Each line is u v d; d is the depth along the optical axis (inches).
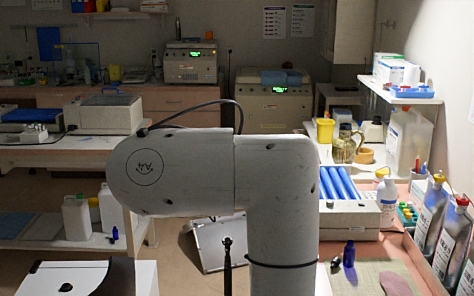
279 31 156.87
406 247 51.07
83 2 145.08
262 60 160.53
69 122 87.47
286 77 136.89
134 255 89.97
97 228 99.53
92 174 150.83
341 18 105.08
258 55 159.93
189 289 94.06
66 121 87.40
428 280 44.56
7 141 85.20
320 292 44.16
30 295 65.51
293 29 156.57
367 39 106.69
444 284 42.94
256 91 136.13
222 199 21.99
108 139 84.49
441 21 69.05
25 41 158.77
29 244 92.51
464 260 40.82
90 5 146.56
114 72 145.47
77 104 86.37
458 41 63.42
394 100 68.22
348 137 74.28
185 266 102.21
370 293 43.79
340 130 74.35
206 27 156.70
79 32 157.59
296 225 22.30
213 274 99.30
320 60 160.28
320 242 53.27
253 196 22.46
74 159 83.01
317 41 157.96
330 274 46.93
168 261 104.09
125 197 22.01
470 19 59.72
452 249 41.67
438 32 70.25
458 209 41.45
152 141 22.20
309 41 157.99
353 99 111.88
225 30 157.00
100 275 70.86
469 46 60.17
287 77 137.28
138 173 21.49
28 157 82.98
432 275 43.61
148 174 21.51
